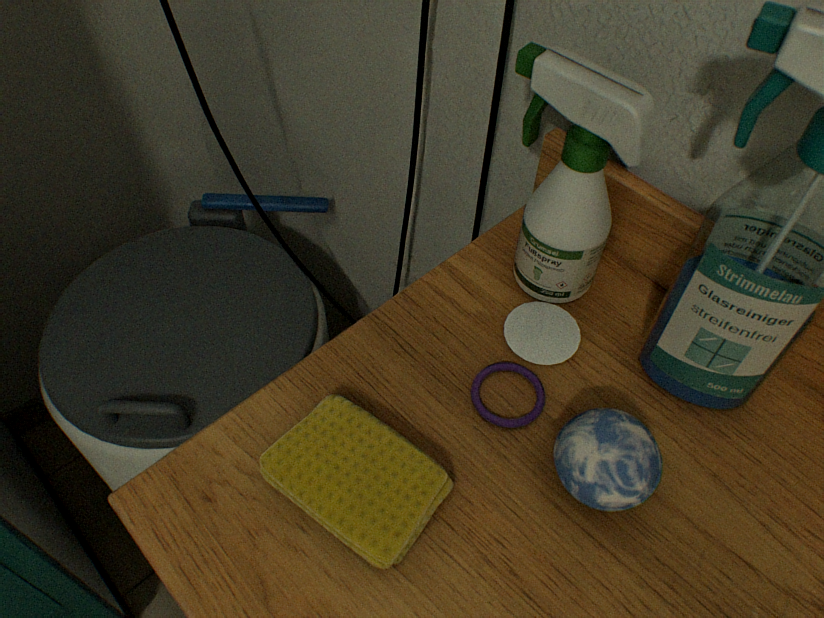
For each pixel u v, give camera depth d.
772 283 0.366
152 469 0.435
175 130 1.200
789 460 0.448
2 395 1.286
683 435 0.458
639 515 0.423
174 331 0.810
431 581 0.396
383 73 0.723
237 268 0.877
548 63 0.410
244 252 0.896
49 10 0.941
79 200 1.151
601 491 0.387
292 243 1.204
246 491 0.427
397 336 0.503
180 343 0.800
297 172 1.025
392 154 0.797
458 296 0.528
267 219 0.812
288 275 0.874
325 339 0.852
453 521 0.418
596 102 0.403
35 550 0.792
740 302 0.386
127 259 0.885
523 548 0.409
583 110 0.412
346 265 1.076
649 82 0.487
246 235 0.917
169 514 0.417
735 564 0.405
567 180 0.451
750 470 0.443
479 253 0.556
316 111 0.878
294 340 0.812
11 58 0.944
